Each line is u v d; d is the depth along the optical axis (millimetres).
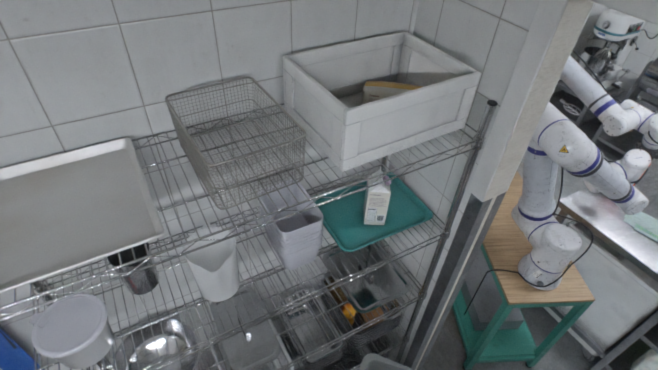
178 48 924
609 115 1830
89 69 857
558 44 891
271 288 1746
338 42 1134
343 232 1302
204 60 973
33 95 834
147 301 1402
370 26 1154
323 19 1065
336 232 1300
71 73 845
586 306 1875
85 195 844
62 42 802
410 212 1383
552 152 1389
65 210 810
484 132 1059
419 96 913
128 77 908
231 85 1051
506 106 1020
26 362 1234
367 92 1075
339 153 911
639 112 1844
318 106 935
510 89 994
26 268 703
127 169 912
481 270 2555
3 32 744
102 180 881
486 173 1154
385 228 1323
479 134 1066
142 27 859
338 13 1076
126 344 1292
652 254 1868
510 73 986
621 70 4147
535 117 1047
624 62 4099
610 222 2014
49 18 767
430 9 1154
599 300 2168
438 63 1081
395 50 1180
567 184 3620
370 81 1123
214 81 1020
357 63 1137
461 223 1328
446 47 1146
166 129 1035
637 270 1990
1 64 773
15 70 791
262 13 972
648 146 1914
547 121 1427
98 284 720
